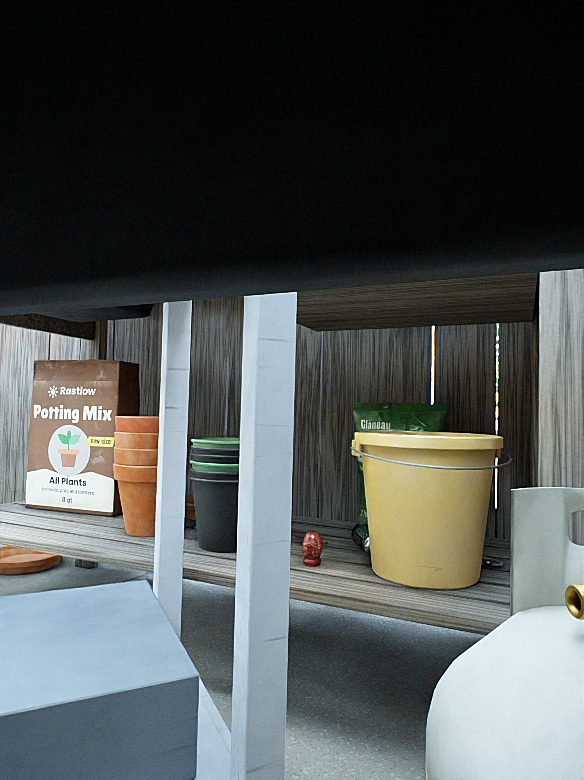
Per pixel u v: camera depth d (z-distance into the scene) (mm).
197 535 1103
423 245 100
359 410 1174
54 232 142
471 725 365
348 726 833
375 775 721
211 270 121
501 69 96
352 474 1356
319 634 1177
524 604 472
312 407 1415
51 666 509
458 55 99
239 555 480
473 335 1249
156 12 130
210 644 1113
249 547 458
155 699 483
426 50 101
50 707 444
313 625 1227
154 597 703
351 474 1358
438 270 104
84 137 139
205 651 1080
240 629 470
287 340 475
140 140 131
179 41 127
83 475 1297
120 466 1067
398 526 808
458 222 98
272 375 467
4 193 151
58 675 492
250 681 450
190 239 123
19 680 481
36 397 1359
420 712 877
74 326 1578
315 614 1294
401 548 807
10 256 149
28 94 149
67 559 1709
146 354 1662
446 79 100
